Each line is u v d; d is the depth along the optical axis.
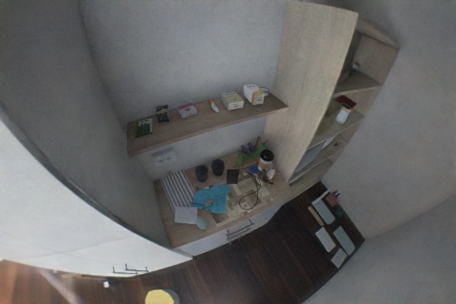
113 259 0.532
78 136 0.269
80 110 0.296
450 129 0.440
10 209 0.130
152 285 1.128
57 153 0.183
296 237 1.518
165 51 0.550
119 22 0.382
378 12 0.637
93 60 0.404
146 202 0.696
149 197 0.795
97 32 0.364
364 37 0.831
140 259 0.673
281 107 0.787
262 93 0.755
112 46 0.431
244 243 1.505
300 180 1.538
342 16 0.365
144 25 0.436
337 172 1.717
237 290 1.155
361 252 1.170
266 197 0.978
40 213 0.181
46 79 0.163
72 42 0.251
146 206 0.668
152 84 0.626
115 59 0.471
